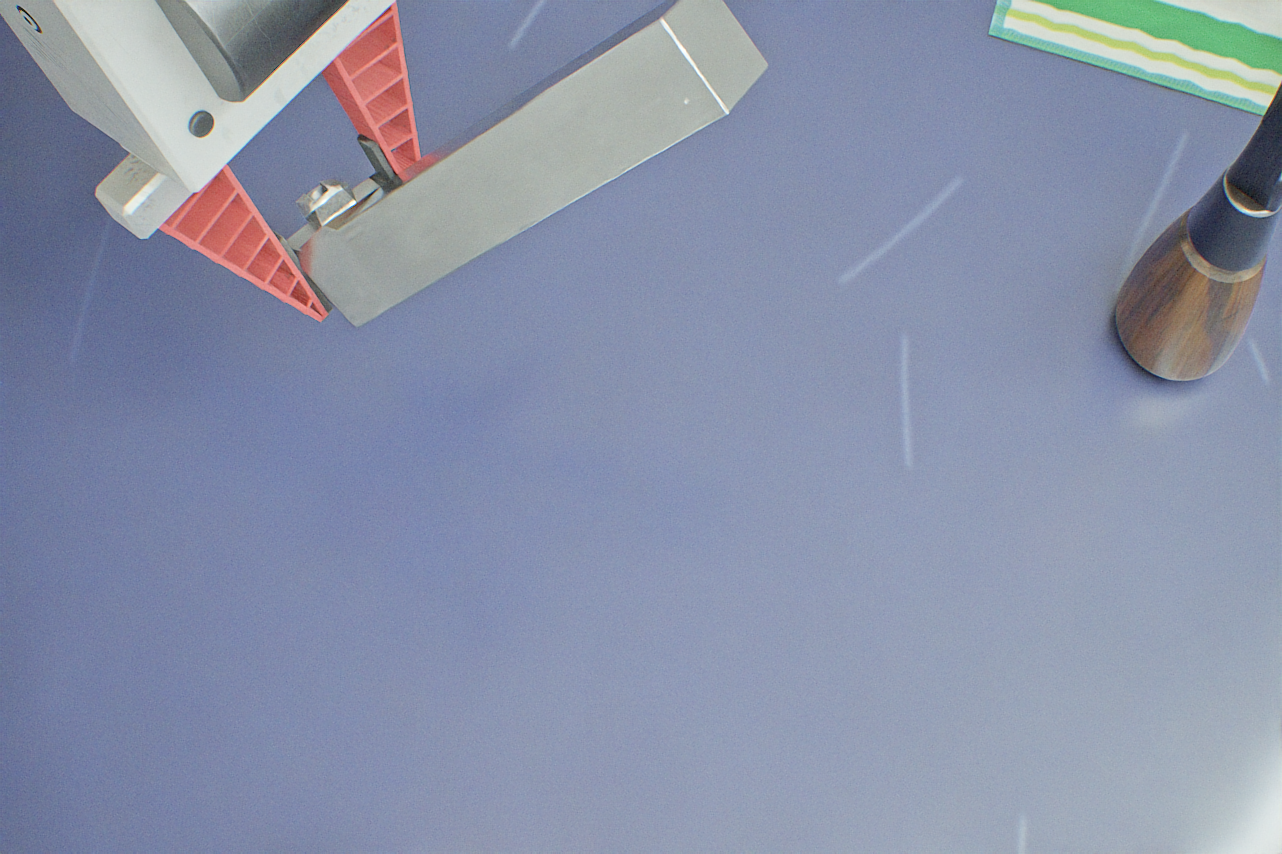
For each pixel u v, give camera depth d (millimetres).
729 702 498
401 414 531
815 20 573
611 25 575
